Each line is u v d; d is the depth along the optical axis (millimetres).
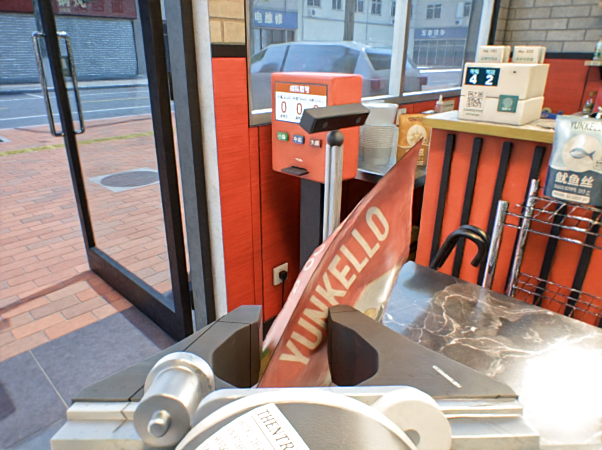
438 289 925
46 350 1882
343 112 610
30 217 3409
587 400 626
